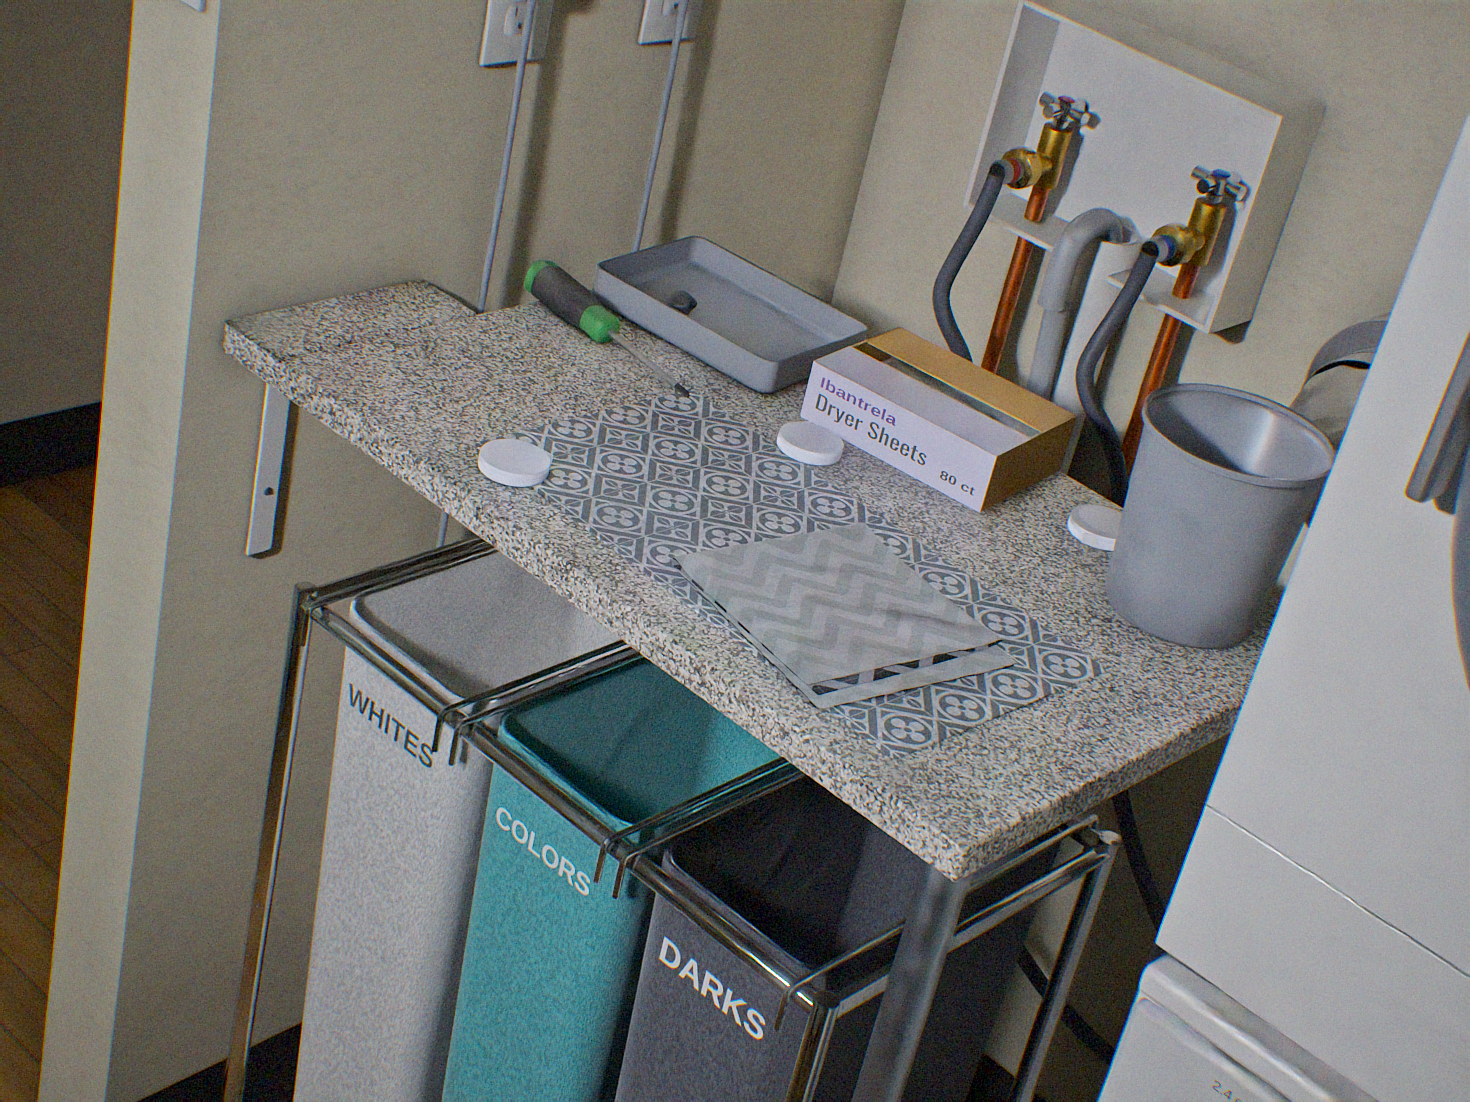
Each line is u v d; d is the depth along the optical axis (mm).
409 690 1867
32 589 3138
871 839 1995
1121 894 2400
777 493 1811
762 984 1705
